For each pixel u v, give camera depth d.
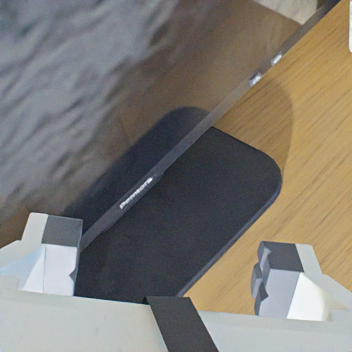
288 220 0.720
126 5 0.510
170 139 0.673
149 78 0.588
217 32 0.622
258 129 0.782
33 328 0.127
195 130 0.700
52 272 0.174
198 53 0.620
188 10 0.571
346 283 0.673
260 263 0.188
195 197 0.741
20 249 0.165
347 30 0.827
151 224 0.736
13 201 0.550
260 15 0.659
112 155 0.616
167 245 0.720
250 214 0.719
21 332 0.125
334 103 0.779
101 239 0.738
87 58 0.514
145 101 0.604
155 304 0.139
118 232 0.739
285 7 0.685
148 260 0.716
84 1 0.475
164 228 0.730
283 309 0.182
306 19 0.732
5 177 0.526
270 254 0.182
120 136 0.608
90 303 0.138
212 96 0.684
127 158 0.637
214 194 0.738
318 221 0.712
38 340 0.124
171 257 0.712
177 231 0.726
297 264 0.179
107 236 0.739
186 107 0.660
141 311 0.138
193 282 0.697
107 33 0.513
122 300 0.699
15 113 0.491
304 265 0.179
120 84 0.564
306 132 0.768
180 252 0.713
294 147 0.761
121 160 0.632
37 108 0.506
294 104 0.789
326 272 0.683
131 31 0.533
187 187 0.749
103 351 0.125
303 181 0.738
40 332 0.126
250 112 0.795
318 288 0.170
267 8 0.660
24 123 0.505
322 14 0.754
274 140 0.771
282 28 0.706
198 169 0.758
